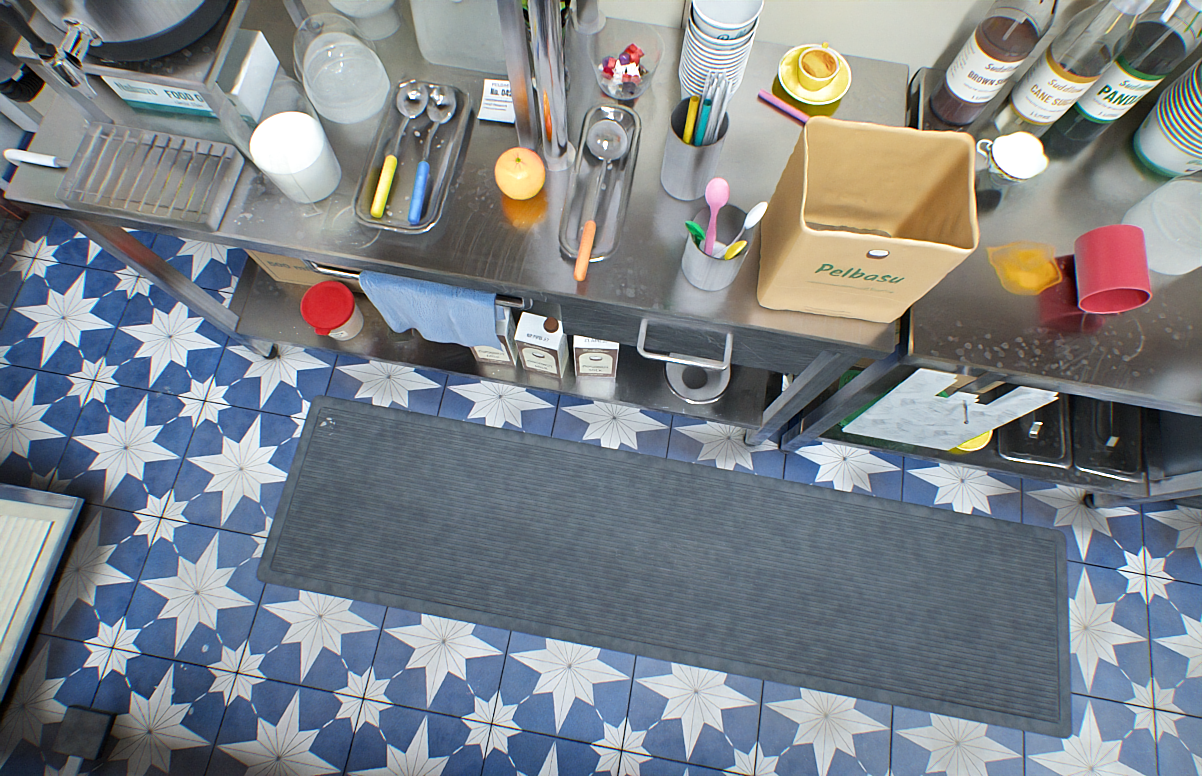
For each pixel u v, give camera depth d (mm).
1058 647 1506
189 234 969
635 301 928
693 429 1647
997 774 1432
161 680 1460
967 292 940
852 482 1614
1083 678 1491
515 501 1585
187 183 968
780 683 1478
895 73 1052
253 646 1484
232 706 1447
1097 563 1566
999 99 1040
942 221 811
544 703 1459
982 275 949
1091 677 1492
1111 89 925
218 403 1649
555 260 945
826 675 1482
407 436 1625
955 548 1567
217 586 1520
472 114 1016
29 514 1367
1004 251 961
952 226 783
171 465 1600
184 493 1581
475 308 1066
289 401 1652
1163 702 1479
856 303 881
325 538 1551
